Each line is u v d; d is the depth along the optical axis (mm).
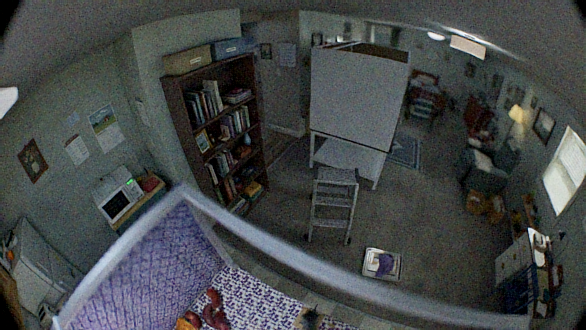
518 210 1857
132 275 588
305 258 531
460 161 2800
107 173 1444
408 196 2637
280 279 1837
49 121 711
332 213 2473
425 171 3035
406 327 1332
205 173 1621
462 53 4267
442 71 5026
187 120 1283
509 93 2590
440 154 3408
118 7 303
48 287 406
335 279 477
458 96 5145
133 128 1617
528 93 1829
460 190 2659
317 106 2399
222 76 1717
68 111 886
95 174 1310
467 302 1347
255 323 945
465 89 4861
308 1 1275
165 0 482
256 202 2572
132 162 1709
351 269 1899
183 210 818
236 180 2274
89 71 958
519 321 210
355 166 2794
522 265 1004
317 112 2451
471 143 2696
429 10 726
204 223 904
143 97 1195
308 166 3156
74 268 971
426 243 2041
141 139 1745
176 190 720
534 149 1670
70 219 1048
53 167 833
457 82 4913
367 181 2890
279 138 3767
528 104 1861
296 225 2346
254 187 2560
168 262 773
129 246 527
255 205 2572
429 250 1963
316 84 2227
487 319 287
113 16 360
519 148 1801
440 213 2360
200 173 1686
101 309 405
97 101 1149
